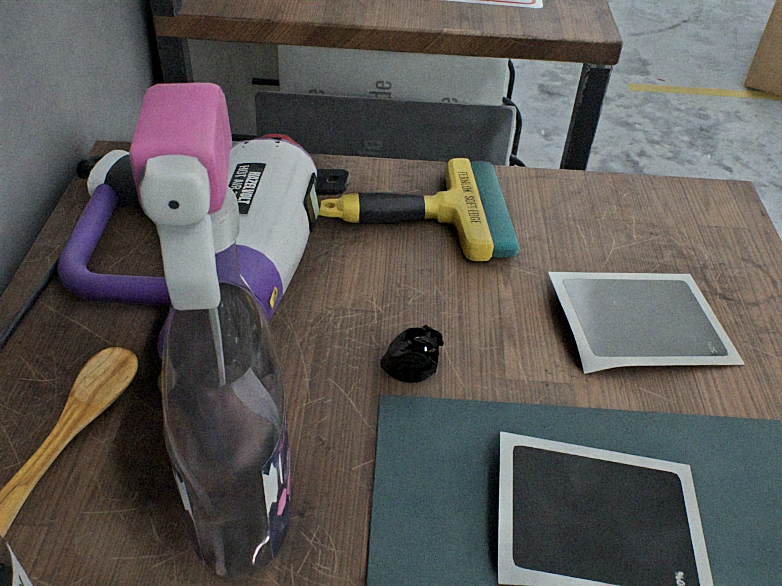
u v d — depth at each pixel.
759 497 0.490
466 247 0.641
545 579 0.435
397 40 0.893
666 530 0.466
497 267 0.646
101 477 0.484
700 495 0.490
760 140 2.497
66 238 0.650
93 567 0.440
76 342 0.565
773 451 0.517
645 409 0.541
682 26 3.119
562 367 0.567
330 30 0.889
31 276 0.615
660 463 0.503
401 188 0.723
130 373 0.535
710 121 2.573
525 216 0.699
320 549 0.454
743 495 0.491
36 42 0.661
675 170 2.349
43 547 0.448
